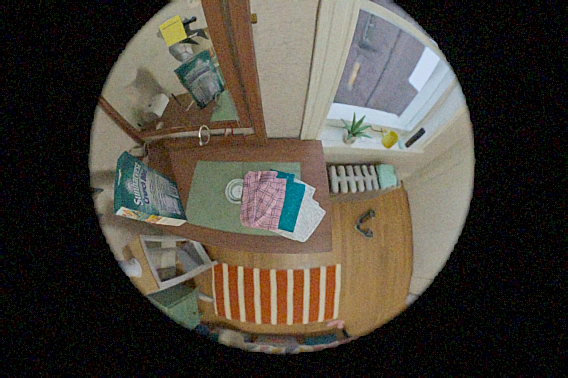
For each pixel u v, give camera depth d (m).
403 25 0.159
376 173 0.776
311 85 0.372
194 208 0.435
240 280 0.874
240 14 0.138
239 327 0.567
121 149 0.498
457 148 0.491
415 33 0.157
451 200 0.526
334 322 0.585
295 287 0.852
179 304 0.387
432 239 0.637
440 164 0.724
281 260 0.996
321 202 0.457
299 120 0.550
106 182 0.347
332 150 0.735
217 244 0.378
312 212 0.423
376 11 0.162
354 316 0.593
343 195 0.828
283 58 0.309
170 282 0.347
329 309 0.692
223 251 1.013
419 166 0.986
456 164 0.506
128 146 0.568
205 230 0.399
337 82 0.353
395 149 0.650
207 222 0.414
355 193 0.777
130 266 0.217
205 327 0.480
